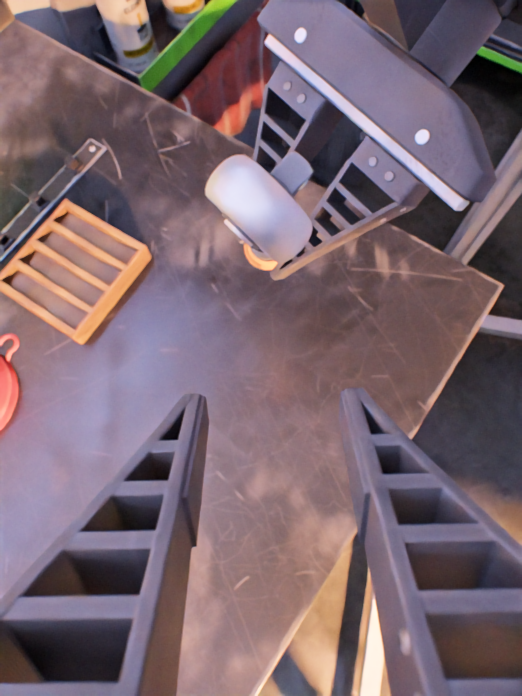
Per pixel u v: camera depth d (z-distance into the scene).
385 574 0.072
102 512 0.081
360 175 0.237
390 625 0.070
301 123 1.599
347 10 0.203
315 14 0.209
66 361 0.462
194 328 0.466
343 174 0.224
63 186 0.523
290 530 0.404
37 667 0.072
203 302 0.474
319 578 0.392
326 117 0.232
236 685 0.371
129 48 0.700
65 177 0.526
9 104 0.567
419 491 0.081
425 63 0.192
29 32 0.602
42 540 0.412
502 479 1.236
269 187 0.093
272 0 0.221
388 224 0.491
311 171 0.100
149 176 0.525
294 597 0.388
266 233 0.095
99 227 0.483
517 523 1.202
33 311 0.468
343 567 1.191
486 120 1.589
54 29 0.680
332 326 0.460
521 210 1.477
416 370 0.442
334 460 0.420
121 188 0.522
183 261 0.490
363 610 1.159
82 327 0.449
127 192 0.520
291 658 1.135
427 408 0.431
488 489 1.230
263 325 0.463
